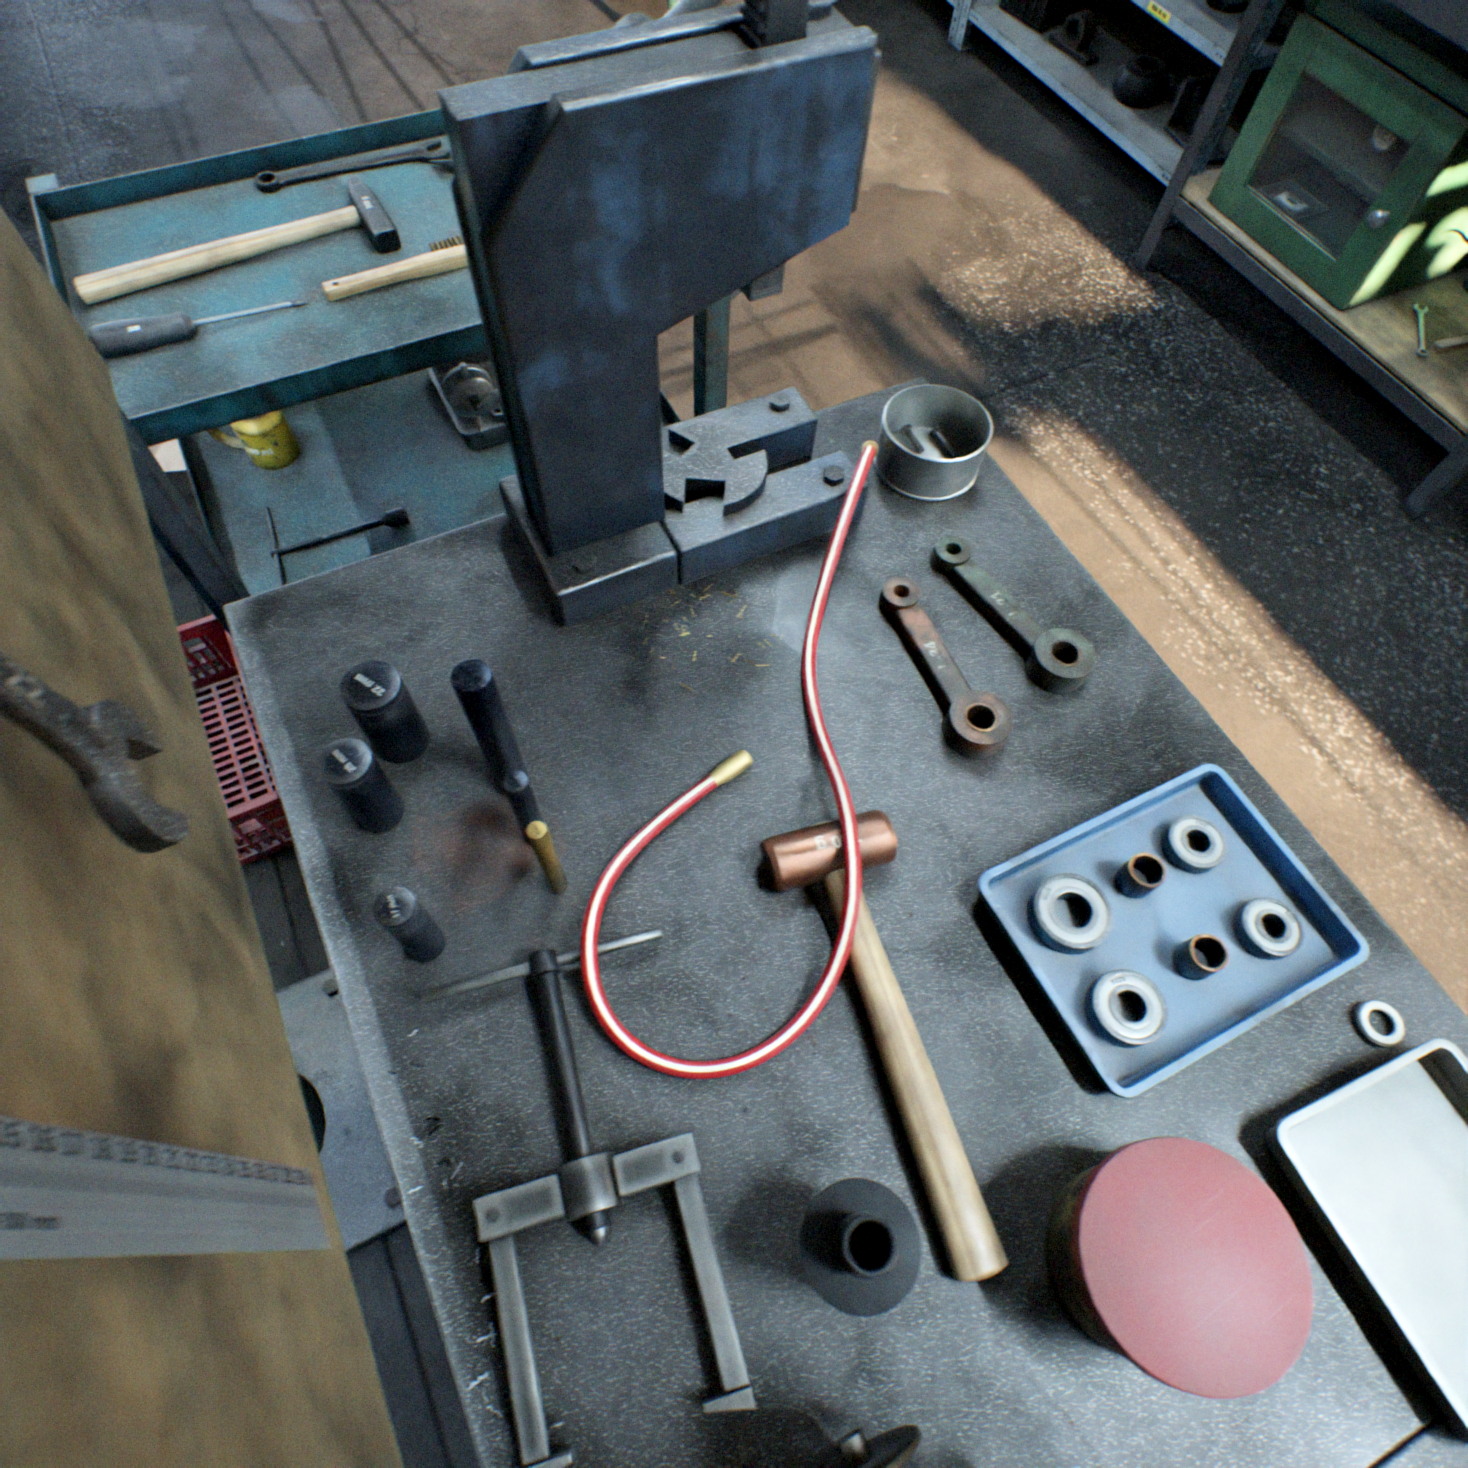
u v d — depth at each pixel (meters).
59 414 0.540
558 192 0.479
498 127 0.456
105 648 0.456
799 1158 0.554
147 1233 0.197
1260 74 2.398
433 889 0.625
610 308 0.550
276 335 0.924
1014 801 0.675
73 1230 0.174
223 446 1.248
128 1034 0.322
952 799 0.674
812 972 0.609
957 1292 0.524
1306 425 2.111
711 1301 0.502
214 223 1.005
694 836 0.651
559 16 2.858
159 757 0.467
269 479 1.224
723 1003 0.596
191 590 1.761
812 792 0.672
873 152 2.570
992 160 2.575
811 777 0.678
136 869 0.385
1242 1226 0.478
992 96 2.737
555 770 0.672
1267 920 0.638
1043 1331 0.517
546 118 0.455
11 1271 0.221
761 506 0.743
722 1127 0.561
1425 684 1.777
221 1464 0.271
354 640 0.718
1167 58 2.609
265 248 0.971
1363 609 1.859
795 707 0.706
